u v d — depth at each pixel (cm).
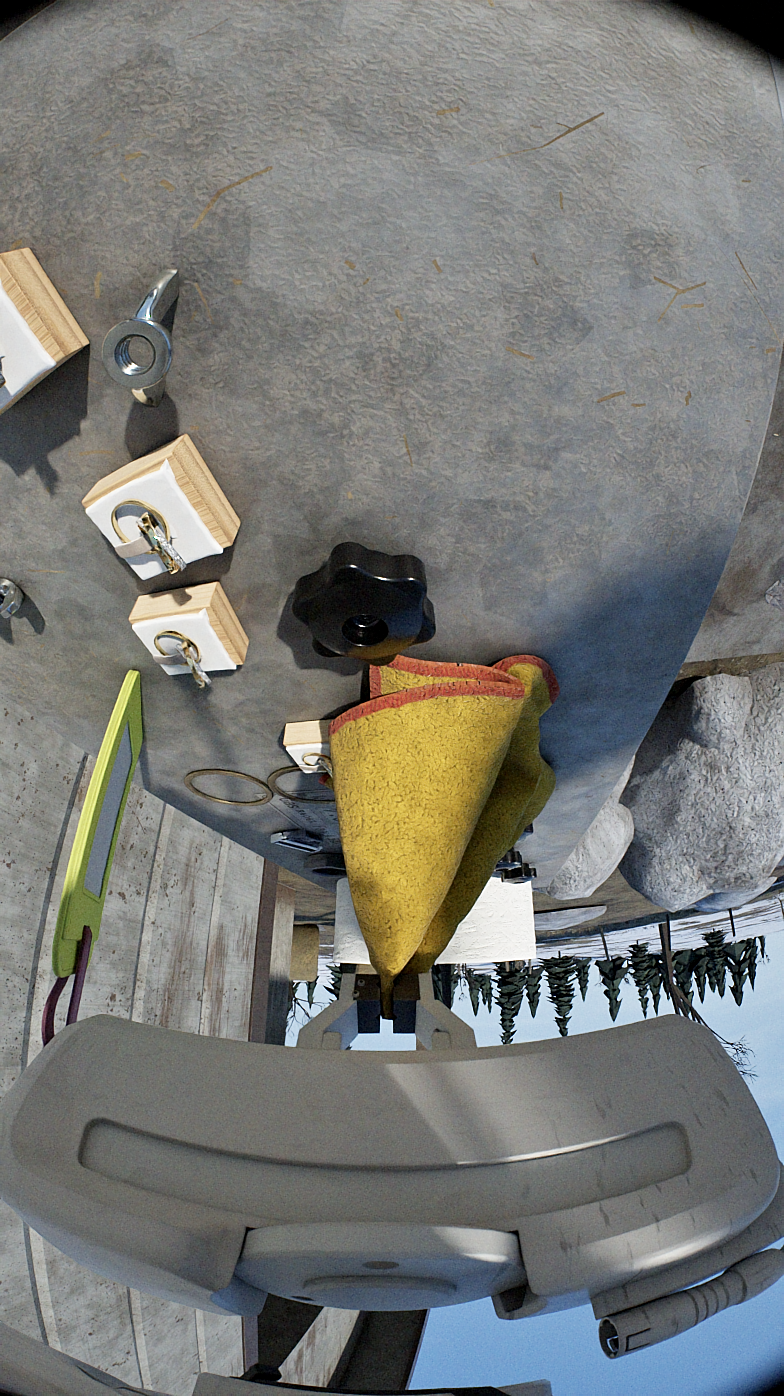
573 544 10.5
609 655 14.3
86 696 18.0
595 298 5.2
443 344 6.6
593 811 28.7
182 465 8.1
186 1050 9.8
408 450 8.7
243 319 6.1
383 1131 7.4
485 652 14.7
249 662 15.7
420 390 7.5
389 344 6.6
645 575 11.0
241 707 18.4
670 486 8.4
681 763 136.5
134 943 68.8
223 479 9.4
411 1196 5.8
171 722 19.7
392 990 14.1
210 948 91.3
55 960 10.3
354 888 15.9
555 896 150.1
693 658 119.4
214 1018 85.4
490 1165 6.3
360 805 15.7
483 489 9.4
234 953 99.2
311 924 1003.1
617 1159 5.6
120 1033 10.0
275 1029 410.8
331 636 11.6
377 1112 8.0
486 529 10.4
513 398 7.4
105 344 5.2
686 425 7.0
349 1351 74.6
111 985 60.9
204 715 19.1
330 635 11.6
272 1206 5.5
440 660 15.2
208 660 13.6
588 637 13.6
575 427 7.7
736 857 126.2
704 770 129.2
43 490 9.1
